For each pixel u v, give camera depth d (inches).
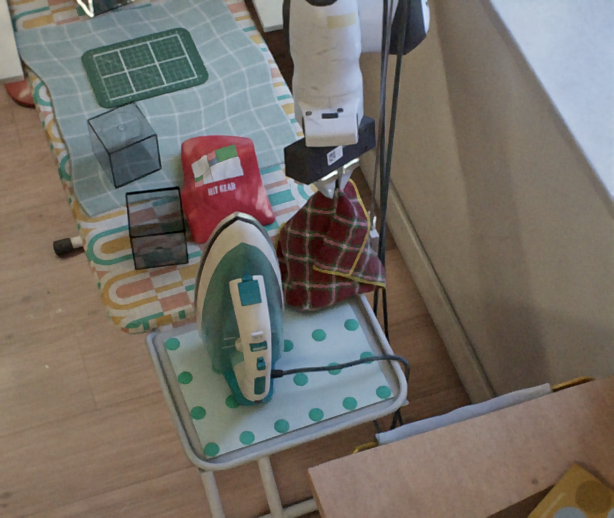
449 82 90.59
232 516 97.59
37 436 101.43
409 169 105.42
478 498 61.23
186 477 99.48
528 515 60.60
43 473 99.51
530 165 80.16
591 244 74.37
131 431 101.81
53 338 106.92
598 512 60.21
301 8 57.63
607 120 69.61
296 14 57.96
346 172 63.49
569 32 73.66
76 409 102.93
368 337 66.52
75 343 106.66
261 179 70.51
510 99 80.51
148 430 101.89
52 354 105.99
